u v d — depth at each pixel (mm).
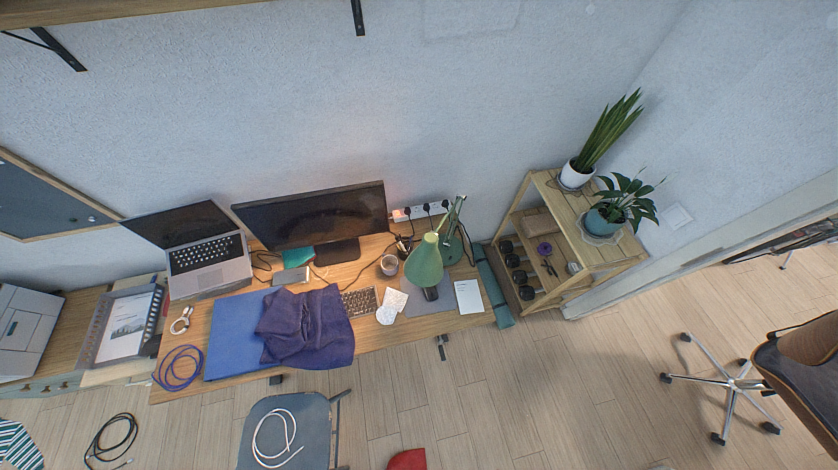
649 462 1484
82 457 1527
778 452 1498
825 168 679
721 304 1903
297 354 1094
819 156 684
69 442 1562
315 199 985
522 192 1547
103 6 450
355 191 997
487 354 1763
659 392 1646
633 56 996
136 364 1215
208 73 739
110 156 876
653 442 1527
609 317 1869
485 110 1054
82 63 662
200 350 1110
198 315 1181
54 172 880
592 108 1173
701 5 848
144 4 458
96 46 641
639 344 1781
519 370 1715
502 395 1649
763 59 744
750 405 1607
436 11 735
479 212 1729
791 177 737
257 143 955
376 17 716
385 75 852
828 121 660
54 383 1372
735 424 1563
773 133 753
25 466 1509
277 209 983
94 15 456
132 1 454
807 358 1050
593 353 1758
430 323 1152
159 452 1533
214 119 850
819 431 1046
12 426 1602
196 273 1153
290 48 732
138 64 688
